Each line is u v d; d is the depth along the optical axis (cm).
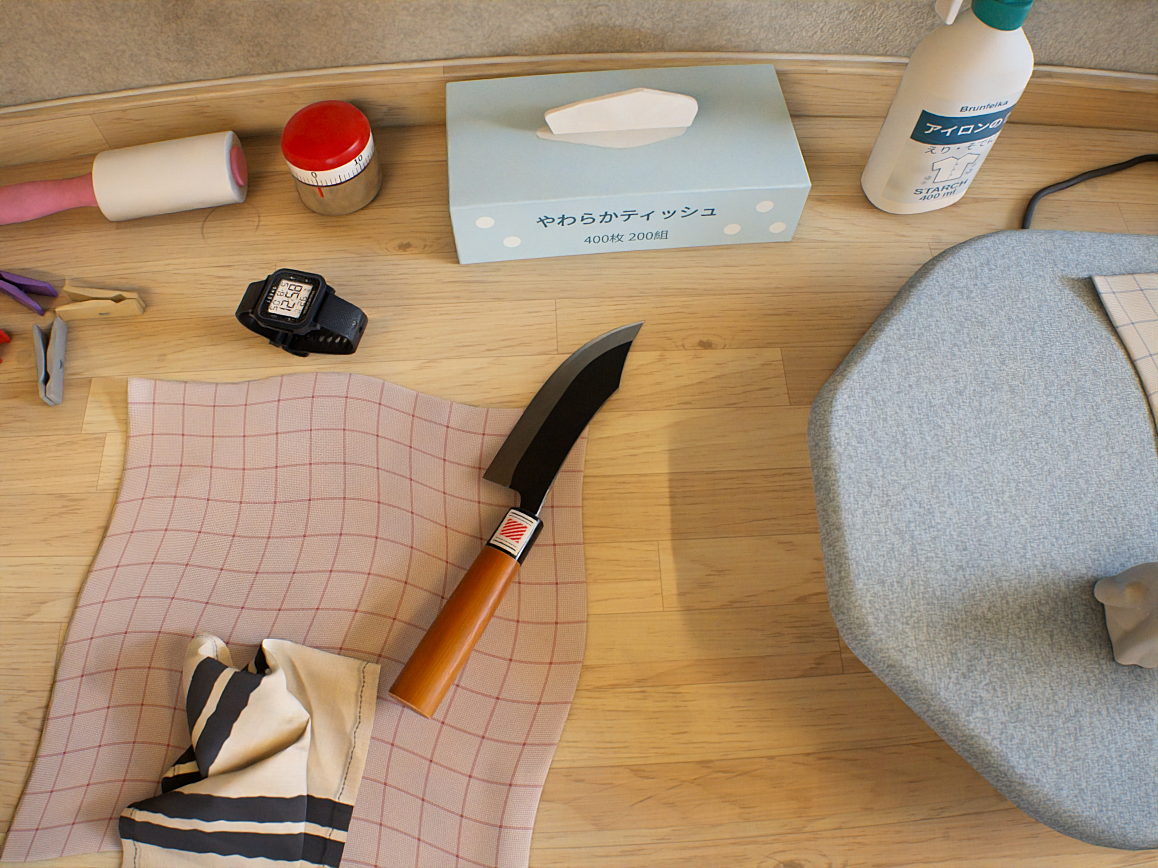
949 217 59.6
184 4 53.0
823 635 47.8
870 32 57.5
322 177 55.9
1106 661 38.4
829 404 44.3
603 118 53.9
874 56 59.2
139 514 50.9
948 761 44.7
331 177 56.0
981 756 37.2
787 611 48.4
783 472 51.8
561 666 47.1
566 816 44.1
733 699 46.4
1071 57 58.6
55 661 47.4
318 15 55.0
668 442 52.7
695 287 57.1
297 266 58.3
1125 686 37.9
